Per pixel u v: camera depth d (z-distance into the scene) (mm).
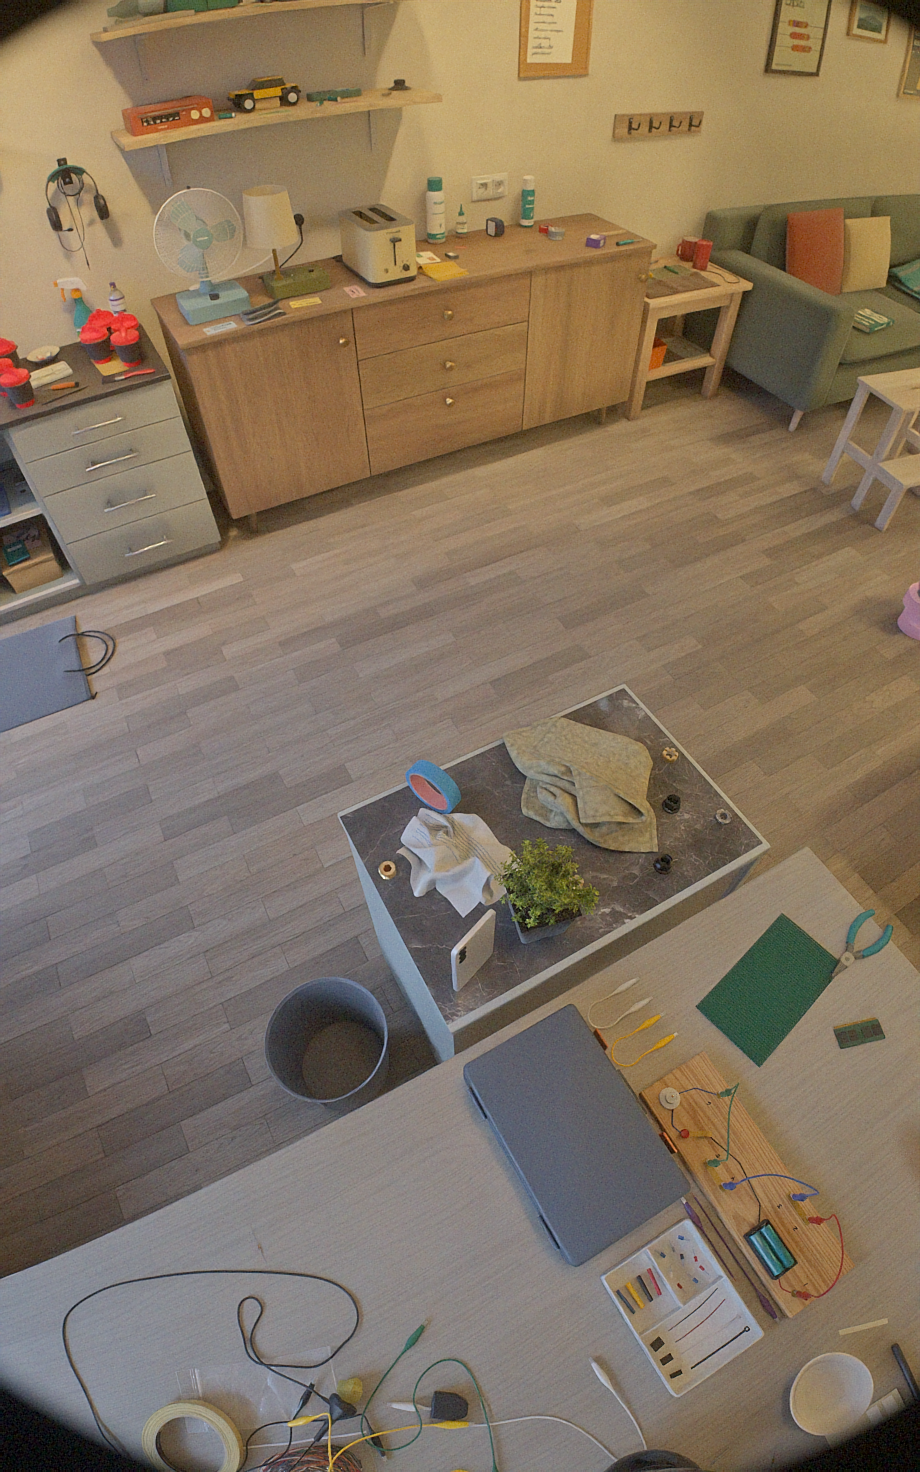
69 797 1993
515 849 1129
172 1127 1477
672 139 2708
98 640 2373
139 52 1716
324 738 2123
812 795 2001
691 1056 893
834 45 2634
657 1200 744
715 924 1003
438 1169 815
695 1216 773
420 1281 741
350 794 2003
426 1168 815
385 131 2226
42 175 1848
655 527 2742
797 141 2963
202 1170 1426
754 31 2465
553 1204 743
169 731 2138
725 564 2611
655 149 2711
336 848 1900
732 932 995
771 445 3118
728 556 2639
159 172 2004
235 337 2102
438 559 2624
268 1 1680
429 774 1102
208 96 1909
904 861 1869
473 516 2782
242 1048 1586
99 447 2131
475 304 2411
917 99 3005
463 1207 789
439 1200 794
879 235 3077
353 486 2905
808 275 2986
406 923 1055
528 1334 707
